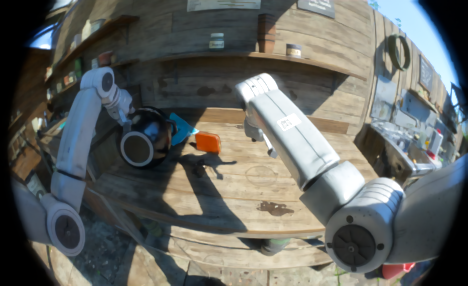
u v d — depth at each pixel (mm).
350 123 904
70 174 137
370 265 72
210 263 678
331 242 127
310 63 598
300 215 427
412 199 60
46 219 51
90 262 549
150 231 696
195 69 840
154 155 497
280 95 245
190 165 620
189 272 815
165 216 409
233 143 775
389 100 811
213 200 480
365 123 970
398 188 101
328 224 135
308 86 829
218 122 972
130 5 560
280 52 750
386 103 832
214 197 491
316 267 818
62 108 1001
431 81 465
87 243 698
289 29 668
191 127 901
